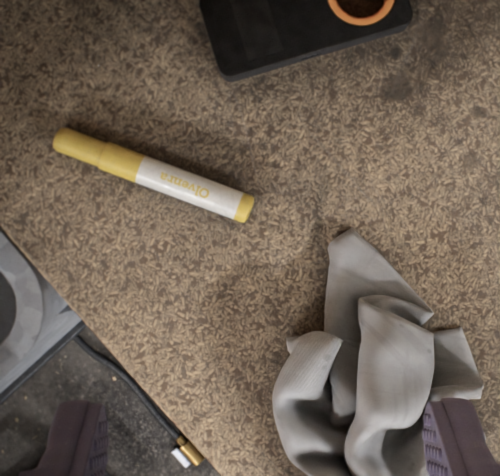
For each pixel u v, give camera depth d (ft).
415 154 1.675
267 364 1.680
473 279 1.696
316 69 1.655
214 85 1.644
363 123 1.666
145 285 1.657
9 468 4.515
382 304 1.645
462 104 1.675
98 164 1.604
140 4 1.627
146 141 1.642
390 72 1.664
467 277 1.695
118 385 4.528
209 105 1.646
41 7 1.615
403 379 1.598
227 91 1.647
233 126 1.651
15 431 4.507
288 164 1.661
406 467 1.625
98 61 1.628
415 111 1.671
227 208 1.619
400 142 1.672
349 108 1.663
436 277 1.691
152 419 4.548
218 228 1.660
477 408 1.710
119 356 1.663
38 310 2.098
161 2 1.629
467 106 1.676
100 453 0.837
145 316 1.661
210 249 1.661
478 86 1.675
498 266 1.697
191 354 1.670
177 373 1.670
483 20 1.669
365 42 1.654
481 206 1.689
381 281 1.675
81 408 0.836
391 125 1.669
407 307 1.655
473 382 1.680
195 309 1.666
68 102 1.629
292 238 1.670
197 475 4.579
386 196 1.676
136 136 1.641
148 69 1.635
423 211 1.682
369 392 1.567
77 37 1.623
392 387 1.585
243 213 1.621
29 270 2.091
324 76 1.656
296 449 1.603
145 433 4.550
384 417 1.555
